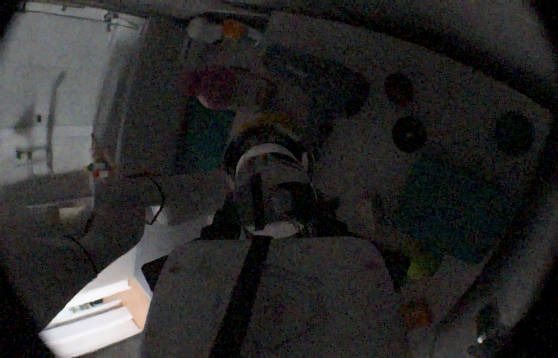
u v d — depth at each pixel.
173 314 0.078
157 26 1.459
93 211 0.370
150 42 1.480
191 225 2.080
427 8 0.294
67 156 1.876
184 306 0.082
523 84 0.317
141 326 3.238
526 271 0.215
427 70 0.370
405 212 0.329
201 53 0.888
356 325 0.072
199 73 0.389
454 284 0.349
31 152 1.459
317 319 0.076
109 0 1.066
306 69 0.414
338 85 0.379
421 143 0.368
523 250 0.254
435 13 0.296
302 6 0.555
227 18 0.829
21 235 1.583
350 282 0.092
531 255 0.222
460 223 0.284
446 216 0.295
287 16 0.508
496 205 0.253
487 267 0.300
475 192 0.272
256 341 0.068
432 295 0.372
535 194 0.289
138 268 2.848
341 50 0.451
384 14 0.404
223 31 0.619
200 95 0.409
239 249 0.113
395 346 0.062
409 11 0.338
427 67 0.369
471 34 0.289
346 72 0.383
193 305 0.083
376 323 0.072
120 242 0.346
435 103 0.368
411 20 0.371
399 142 0.389
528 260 0.224
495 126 0.297
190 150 2.003
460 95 0.342
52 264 0.189
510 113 0.260
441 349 0.318
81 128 1.911
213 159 1.860
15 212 1.495
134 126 1.670
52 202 1.801
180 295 0.087
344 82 0.375
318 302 0.084
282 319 0.078
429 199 0.309
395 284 0.111
